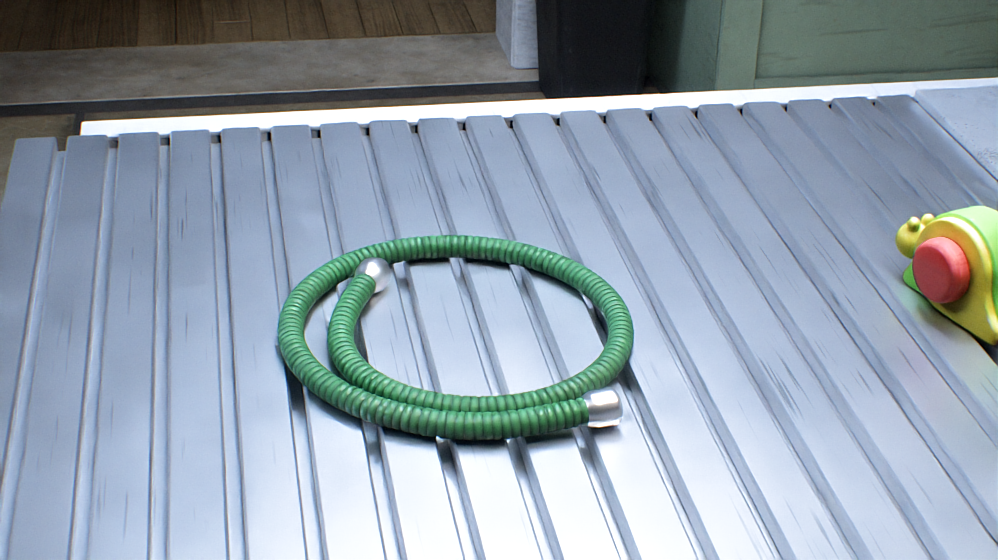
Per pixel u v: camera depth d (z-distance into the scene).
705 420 0.881
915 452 0.857
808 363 0.953
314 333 0.948
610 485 0.826
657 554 0.777
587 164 1.167
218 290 1.014
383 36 3.554
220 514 0.795
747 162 1.175
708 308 0.987
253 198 1.102
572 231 1.072
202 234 1.054
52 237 1.070
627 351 0.919
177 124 1.215
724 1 2.846
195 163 1.149
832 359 0.938
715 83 2.930
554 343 0.948
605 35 3.041
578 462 0.841
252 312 0.968
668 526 0.796
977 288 0.953
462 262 1.039
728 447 0.870
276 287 0.996
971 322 0.964
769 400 0.913
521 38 3.368
